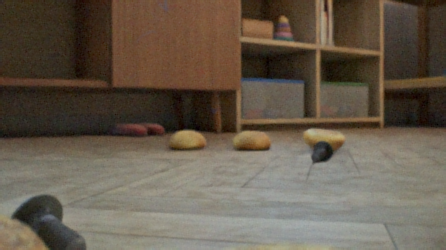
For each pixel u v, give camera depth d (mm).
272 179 488
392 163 631
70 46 1630
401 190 411
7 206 346
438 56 2508
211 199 376
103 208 341
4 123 1524
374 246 240
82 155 772
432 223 288
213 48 1468
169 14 1385
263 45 1704
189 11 1421
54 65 1601
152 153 809
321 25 1871
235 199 375
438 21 2504
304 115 1870
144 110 1805
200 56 1443
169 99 1862
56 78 1261
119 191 416
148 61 1350
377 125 2022
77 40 1611
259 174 528
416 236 258
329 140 785
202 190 420
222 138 1279
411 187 427
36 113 1591
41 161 677
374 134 1460
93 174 532
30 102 1580
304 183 458
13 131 1539
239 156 748
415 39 2634
